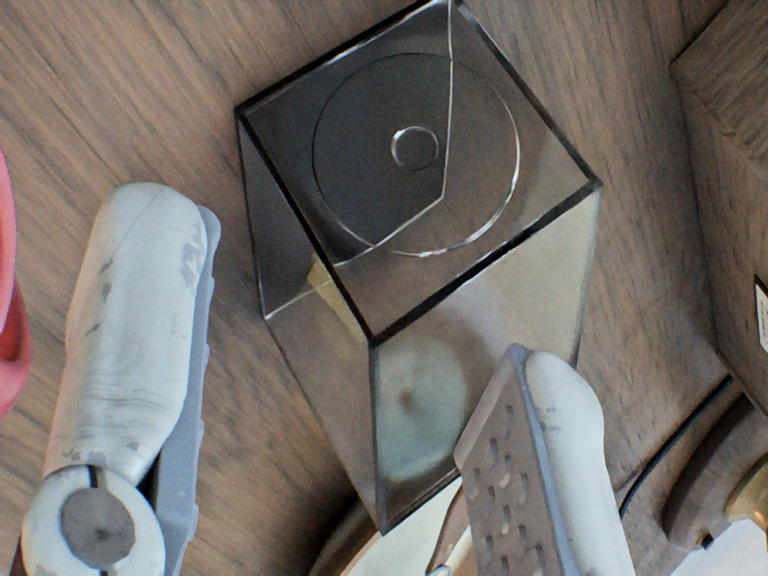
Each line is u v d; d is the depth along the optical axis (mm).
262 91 315
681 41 459
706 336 664
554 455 125
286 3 304
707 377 705
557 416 129
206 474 397
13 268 156
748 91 448
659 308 593
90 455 90
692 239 574
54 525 82
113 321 101
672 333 624
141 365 98
